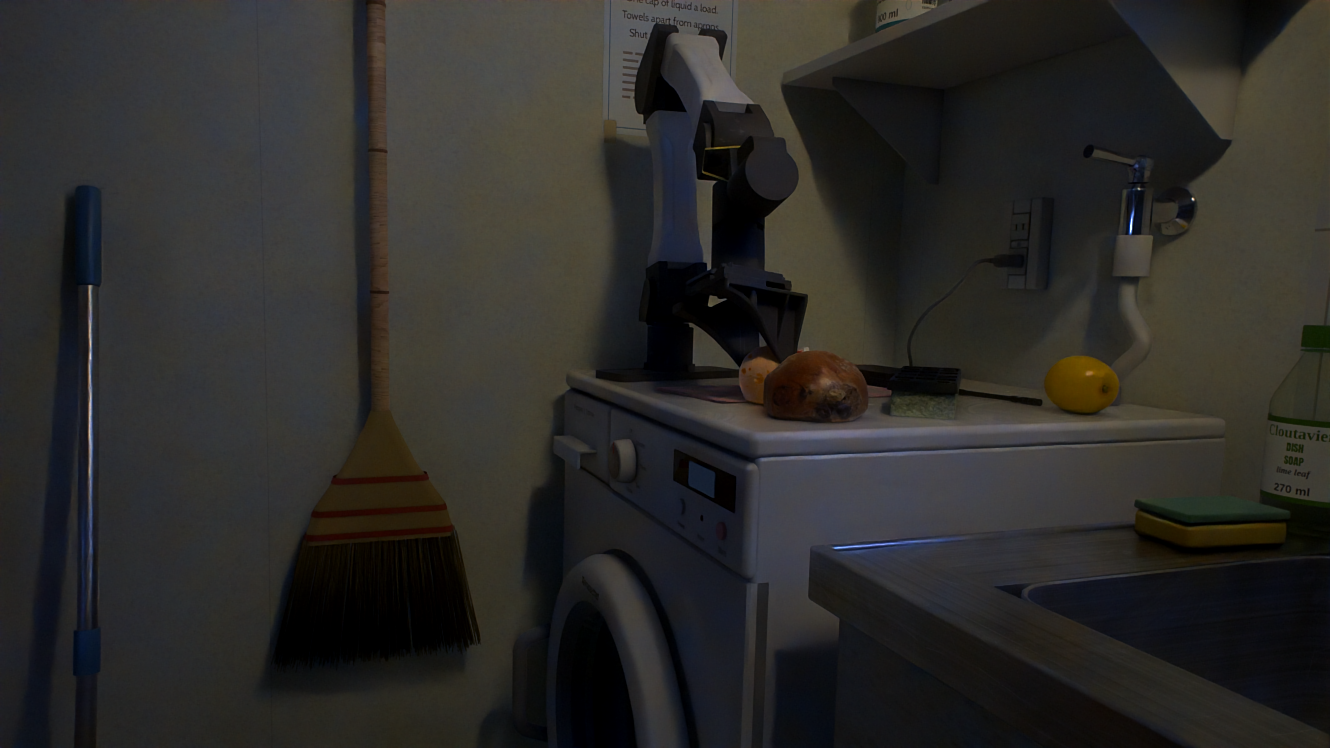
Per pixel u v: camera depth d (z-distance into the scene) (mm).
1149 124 1102
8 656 1171
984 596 657
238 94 1187
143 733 1234
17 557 1161
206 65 1171
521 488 1374
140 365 1183
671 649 988
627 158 1374
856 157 1508
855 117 1499
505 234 1324
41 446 1156
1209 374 1034
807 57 1457
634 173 1380
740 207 950
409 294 1287
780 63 1442
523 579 1392
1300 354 936
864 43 1227
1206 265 1035
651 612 981
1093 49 1178
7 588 1162
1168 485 954
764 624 805
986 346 1365
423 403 1310
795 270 1493
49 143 1124
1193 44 968
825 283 1515
